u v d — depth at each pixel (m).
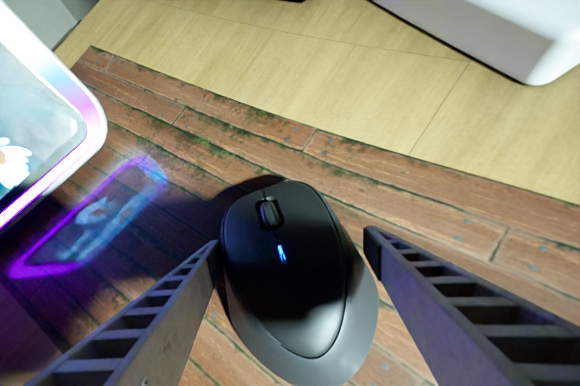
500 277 0.120
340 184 0.154
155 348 0.074
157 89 0.226
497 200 0.131
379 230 0.117
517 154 0.136
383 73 0.173
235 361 0.136
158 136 0.207
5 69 0.167
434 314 0.069
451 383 0.066
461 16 0.152
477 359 0.055
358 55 0.183
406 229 0.136
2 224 0.195
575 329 0.055
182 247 0.167
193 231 0.169
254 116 0.189
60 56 0.279
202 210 0.173
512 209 0.128
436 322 0.069
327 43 0.194
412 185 0.143
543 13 0.128
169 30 0.249
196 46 0.232
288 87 0.190
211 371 0.137
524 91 0.146
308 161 0.165
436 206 0.137
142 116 0.220
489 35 0.146
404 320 0.090
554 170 0.130
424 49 0.171
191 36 0.238
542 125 0.138
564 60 0.131
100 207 0.197
